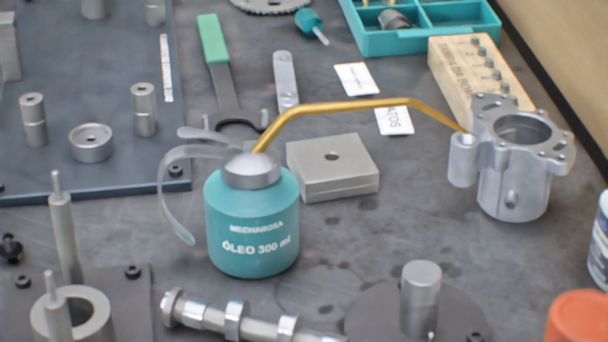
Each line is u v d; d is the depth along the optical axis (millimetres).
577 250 811
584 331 401
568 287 775
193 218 850
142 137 933
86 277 776
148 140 928
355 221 845
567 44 986
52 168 892
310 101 1002
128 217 851
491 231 833
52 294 609
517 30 1125
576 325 404
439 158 920
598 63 917
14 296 757
